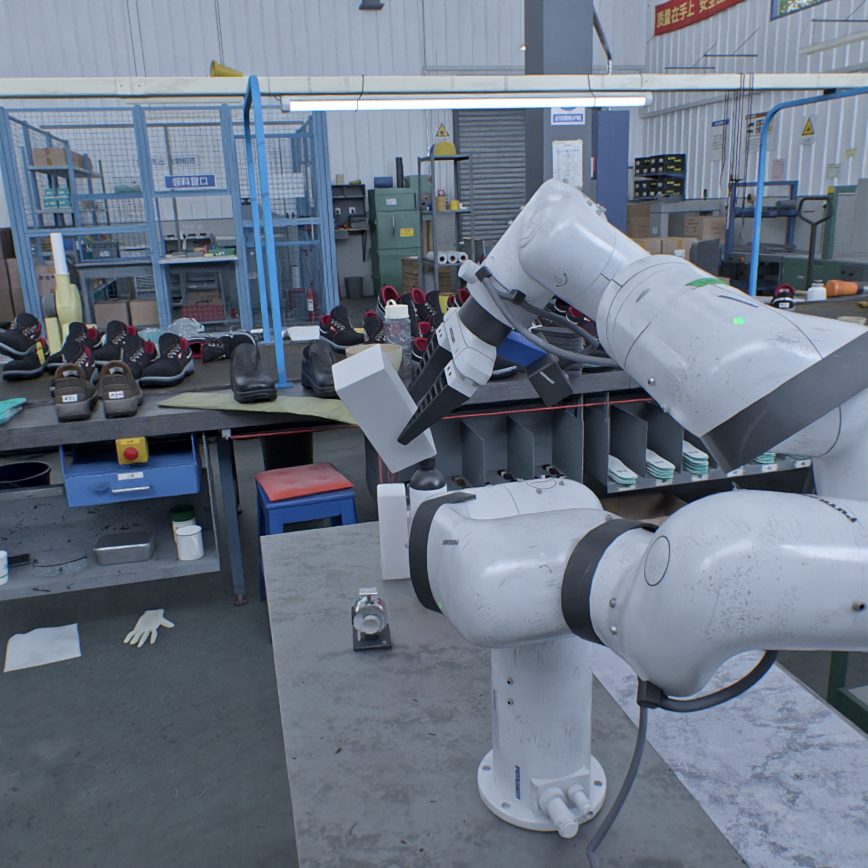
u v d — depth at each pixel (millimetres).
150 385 2725
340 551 1362
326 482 2541
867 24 8202
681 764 819
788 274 8549
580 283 680
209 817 1822
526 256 678
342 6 11226
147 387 2719
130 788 1925
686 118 11493
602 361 671
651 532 575
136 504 2672
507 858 712
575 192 736
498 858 712
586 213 669
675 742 852
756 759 821
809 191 9234
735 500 419
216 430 2673
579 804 728
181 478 2413
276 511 2468
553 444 2971
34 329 2726
